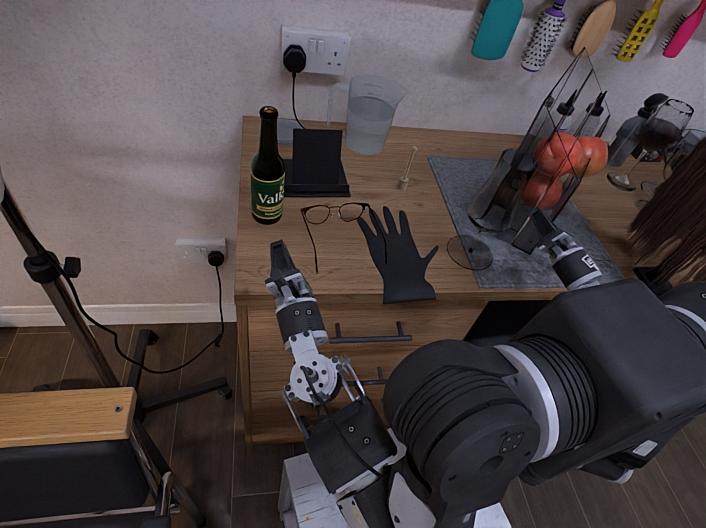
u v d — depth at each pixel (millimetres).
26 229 720
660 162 1259
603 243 976
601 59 1088
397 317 890
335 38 935
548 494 1488
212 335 1674
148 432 1413
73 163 1117
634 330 360
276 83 1026
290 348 547
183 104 1036
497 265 870
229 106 1055
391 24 958
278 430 1286
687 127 1292
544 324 388
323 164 903
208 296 1610
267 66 993
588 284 720
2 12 847
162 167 1161
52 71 941
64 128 1043
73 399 639
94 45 913
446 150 1120
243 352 916
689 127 1293
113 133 1069
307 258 808
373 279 801
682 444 1692
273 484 1373
